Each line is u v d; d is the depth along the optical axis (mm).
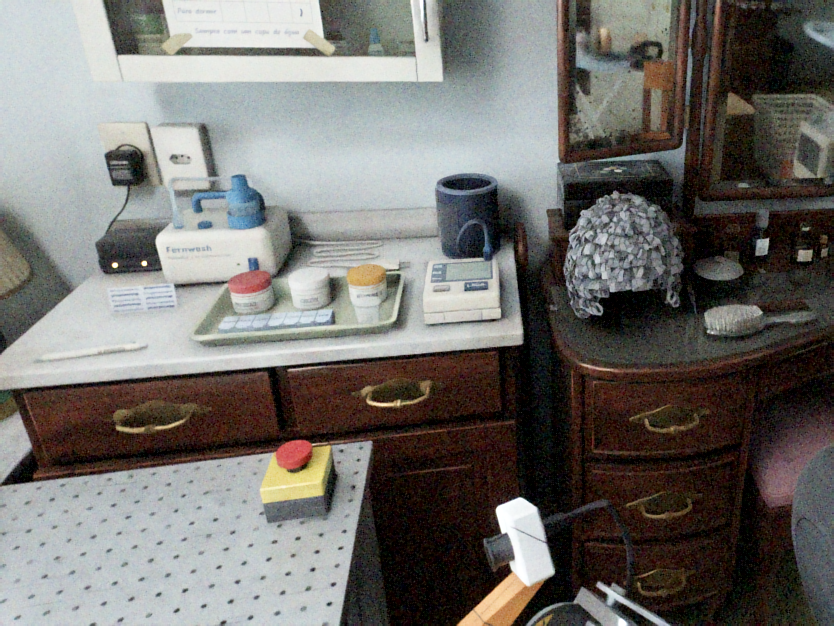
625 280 1082
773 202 1553
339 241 1340
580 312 1169
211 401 998
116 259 1167
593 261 1108
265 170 1279
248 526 827
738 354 1137
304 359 992
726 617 1522
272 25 1047
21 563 766
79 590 738
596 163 1382
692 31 1314
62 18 1118
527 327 1459
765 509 1285
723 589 1368
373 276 1090
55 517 828
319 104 1256
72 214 1232
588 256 1108
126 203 1207
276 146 1267
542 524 359
